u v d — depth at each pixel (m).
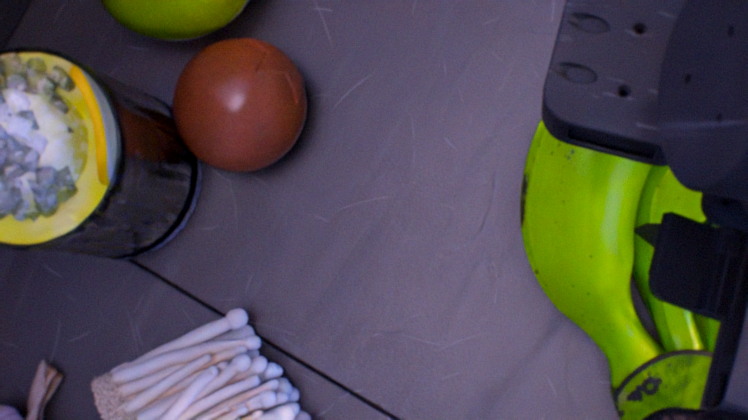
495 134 0.797
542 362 0.789
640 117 0.510
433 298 0.796
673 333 0.730
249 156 0.763
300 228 0.804
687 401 0.731
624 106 0.511
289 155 0.806
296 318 0.802
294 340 0.802
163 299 0.809
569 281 0.699
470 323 0.794
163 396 0.780
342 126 0.804
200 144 0.763
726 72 0.451
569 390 0.787
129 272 0.812
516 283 0.792
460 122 0.799
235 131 0.753
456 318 0.794
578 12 0.518
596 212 0.682
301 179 0.805
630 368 0.729
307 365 0.801
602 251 0.691
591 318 0.716
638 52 0.514
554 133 0.530
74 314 0.813
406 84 0.802
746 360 0.558
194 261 0.808
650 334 0.785
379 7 0.805
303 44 0.808
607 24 0.517
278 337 0.803
